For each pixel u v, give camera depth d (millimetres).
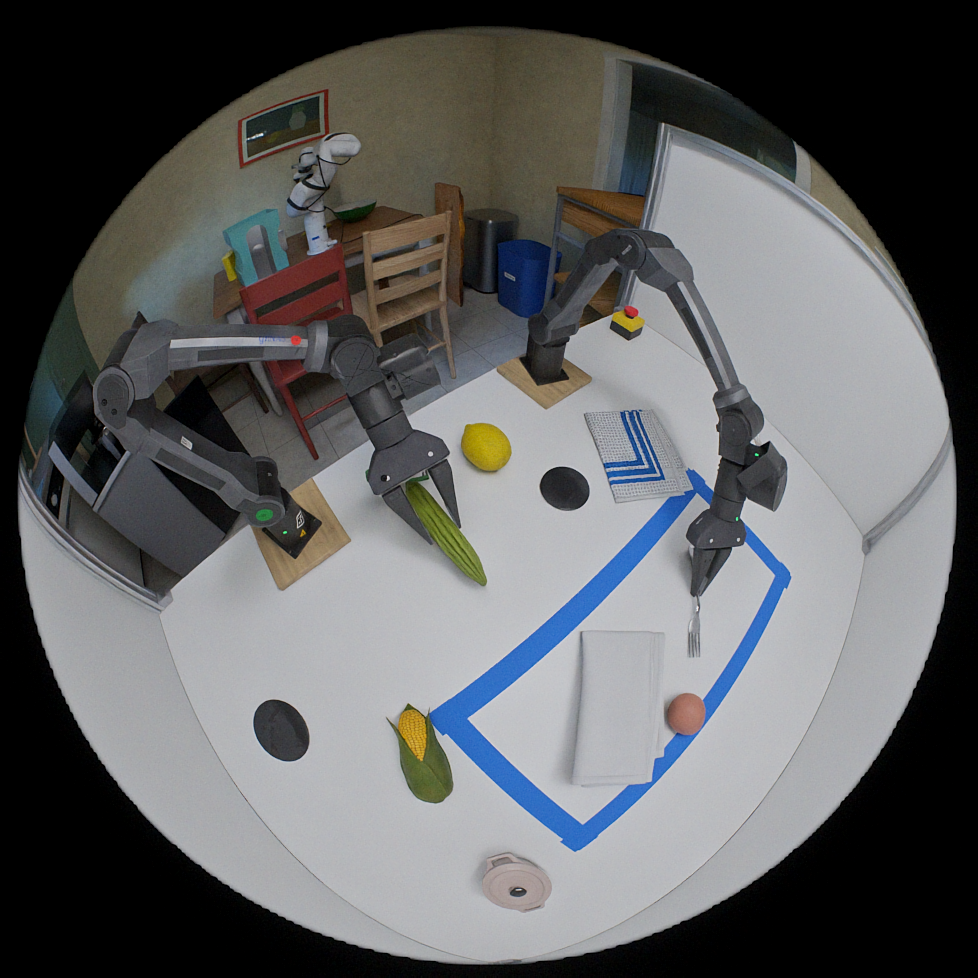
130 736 169
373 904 224
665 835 306
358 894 235
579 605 522
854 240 204
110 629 272
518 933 190
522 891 232
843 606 486
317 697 433
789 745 351
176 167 450
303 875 224
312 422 1651
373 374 372
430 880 277
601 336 871
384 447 426
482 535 578
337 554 552
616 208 966
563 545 572
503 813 355
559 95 926
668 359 844
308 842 289
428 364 403
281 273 808
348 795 354
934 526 209
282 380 1173
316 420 1657
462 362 1877
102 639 236
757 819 255
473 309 2173
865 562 529
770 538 580
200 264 1162
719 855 235
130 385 187
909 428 321
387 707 436
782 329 577
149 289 990
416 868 290
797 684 418
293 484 1466
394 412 416
